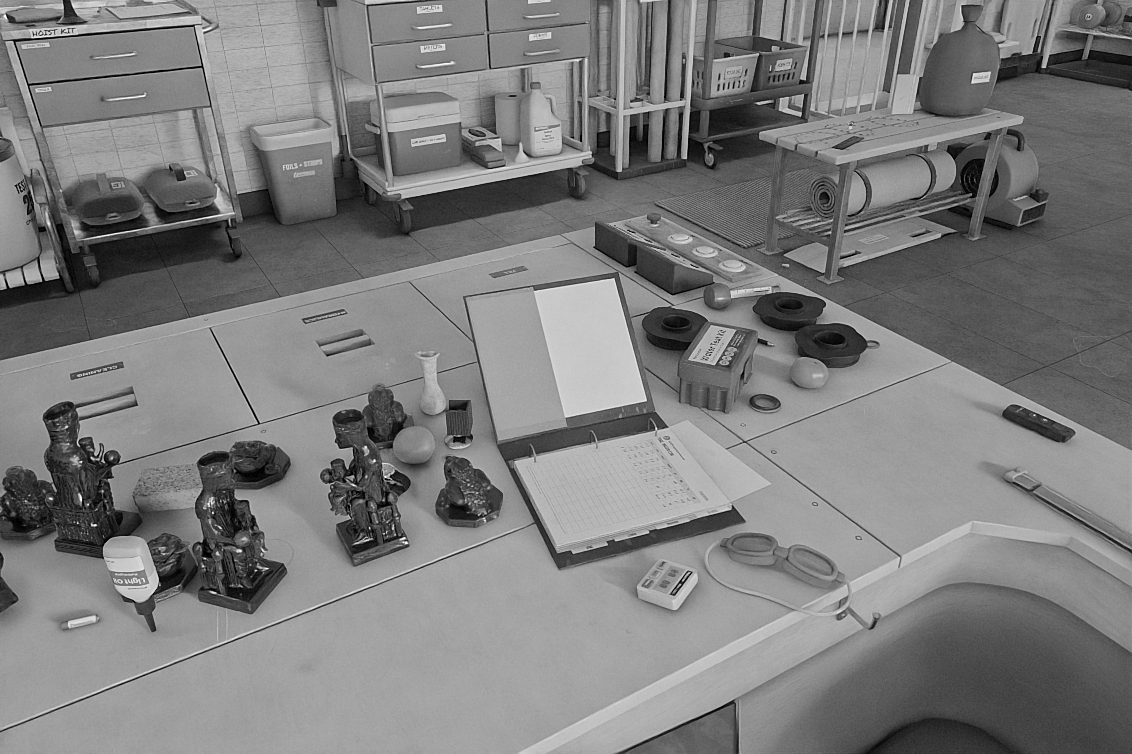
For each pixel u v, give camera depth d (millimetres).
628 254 2129
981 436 1493
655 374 1689
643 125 4552
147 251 3379
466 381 1673
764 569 1217
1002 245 3330
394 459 1455
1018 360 2562
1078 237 3390
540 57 3468
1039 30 5786
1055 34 5981
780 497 1355
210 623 1142
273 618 1149
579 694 1037
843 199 2911
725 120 4424
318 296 2016
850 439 1490
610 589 1187
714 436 1502
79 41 2768
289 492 1381
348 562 1240
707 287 1919
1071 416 2301
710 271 2114
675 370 1701
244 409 1599
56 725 1009
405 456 1415
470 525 1298
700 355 1569
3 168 2833
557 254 2222
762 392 1626
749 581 1197
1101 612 1278
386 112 3420
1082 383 2445
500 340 1530
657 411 1573
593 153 4311
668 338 1749
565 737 1002
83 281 3137
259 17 3408
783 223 3192
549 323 1561
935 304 2893
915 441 1482
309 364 1742
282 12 3442
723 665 1137
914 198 3361
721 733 1140
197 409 1601
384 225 3597
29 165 3228
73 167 3303
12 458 1474
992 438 1488
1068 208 3674
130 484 1404
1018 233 3435
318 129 3476
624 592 1182
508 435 1490
